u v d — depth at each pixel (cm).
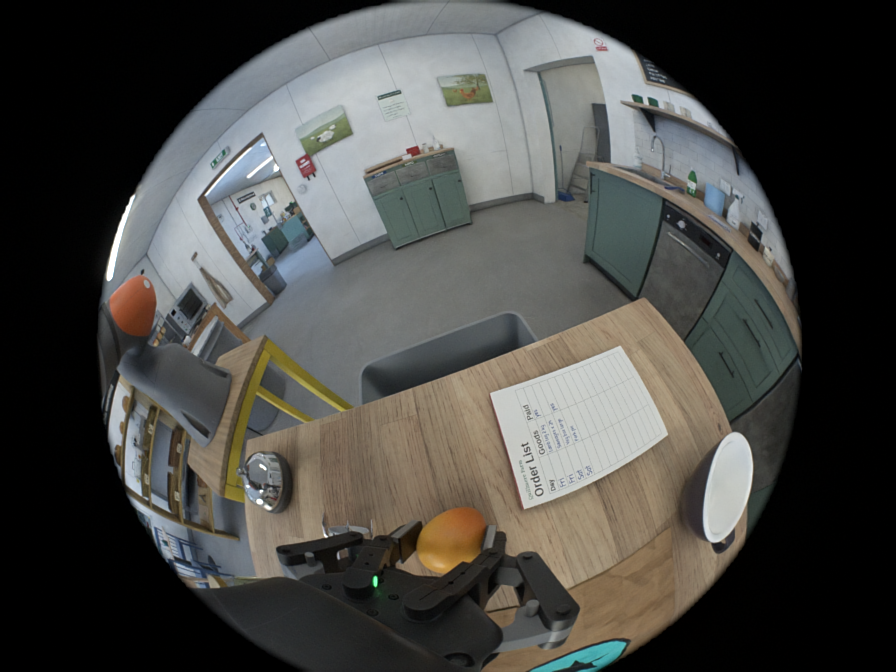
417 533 12.3
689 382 14.0
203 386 27.7
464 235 229.2
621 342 19.5
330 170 178.3
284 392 156.3
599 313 126.9
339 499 17.0
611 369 17.4
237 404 31.9
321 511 16.4
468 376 22.2
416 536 12.0
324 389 64.0
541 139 173.7
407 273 206.8
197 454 26.0
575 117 154.8
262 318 268.0
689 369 14.7
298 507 16.8
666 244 70.8
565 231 195.6
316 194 195.0
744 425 27.7
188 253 141.0
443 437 19.1
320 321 201.0
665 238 69.6
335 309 205.2
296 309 237.6
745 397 30.5
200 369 28.3
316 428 22.6
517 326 64.9
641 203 73.1
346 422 22.2
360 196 218.5
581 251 169.8
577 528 11.4
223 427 28.6
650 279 95.2
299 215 414.6
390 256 241.6
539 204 252.4
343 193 207.8
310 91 78.2
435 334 150.2
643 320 20.1
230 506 94.3
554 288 149.5
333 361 160.9
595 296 136.0
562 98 129.8
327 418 23.1
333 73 67.6
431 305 168.9
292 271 349.2
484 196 258.0
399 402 22.3
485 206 270.0
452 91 128.6
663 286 86.1
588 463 13.6
